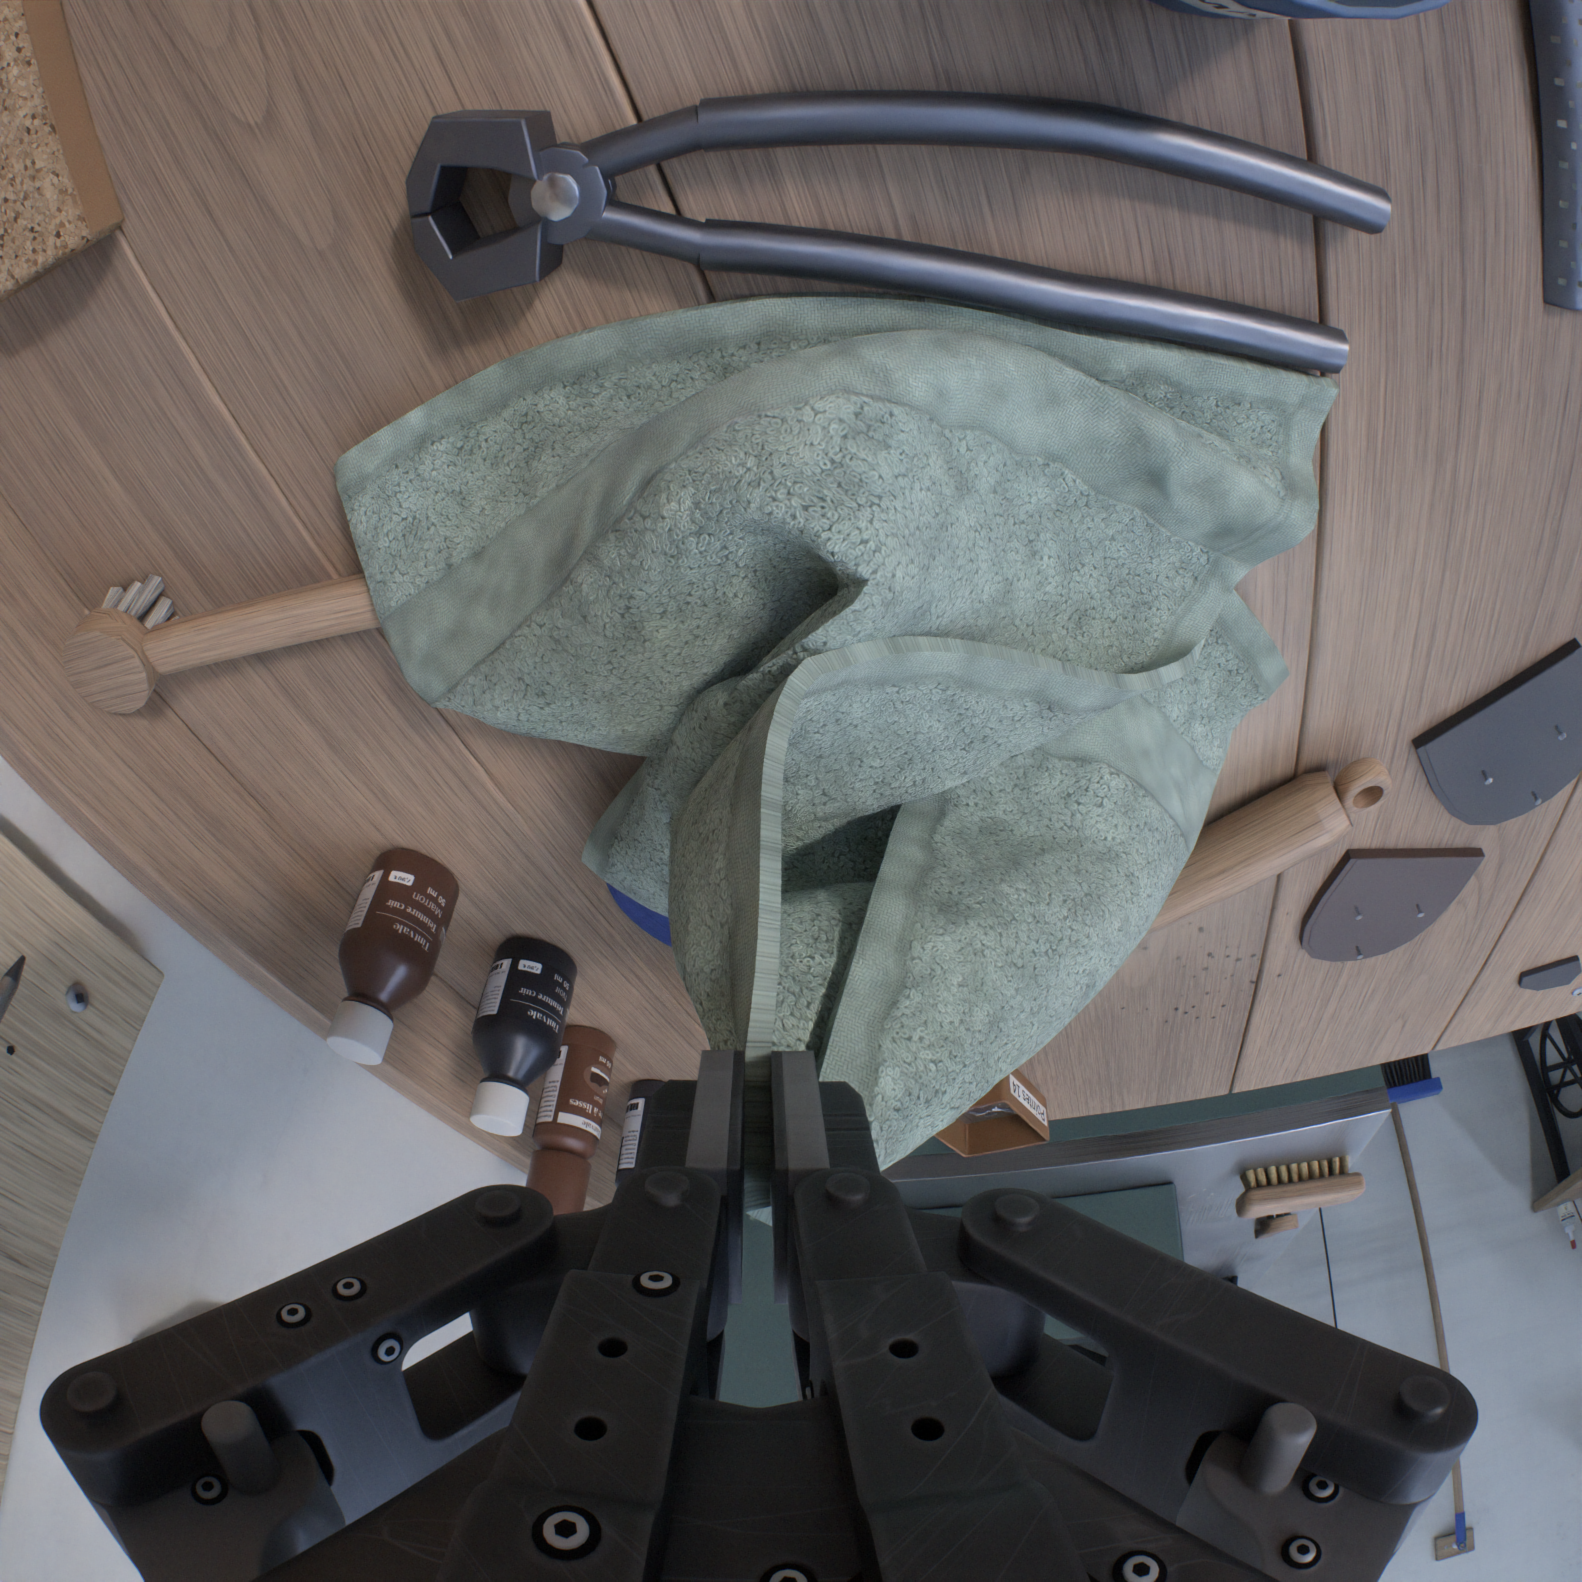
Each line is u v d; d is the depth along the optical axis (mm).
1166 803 229
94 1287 203
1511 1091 1766
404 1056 372
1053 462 179
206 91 120
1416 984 376
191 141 129
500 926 369
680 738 202
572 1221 90
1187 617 206
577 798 301
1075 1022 406
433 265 147
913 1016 164
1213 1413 60
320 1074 344
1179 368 168
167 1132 257
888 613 159
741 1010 136
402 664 206
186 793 277
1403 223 136
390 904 310
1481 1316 1447
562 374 180
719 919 147
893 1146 153
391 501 193
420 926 314
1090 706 194
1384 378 166
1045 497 185
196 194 139
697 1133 105
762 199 153
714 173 149
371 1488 60
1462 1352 1414
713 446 149
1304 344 154
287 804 314
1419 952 353
